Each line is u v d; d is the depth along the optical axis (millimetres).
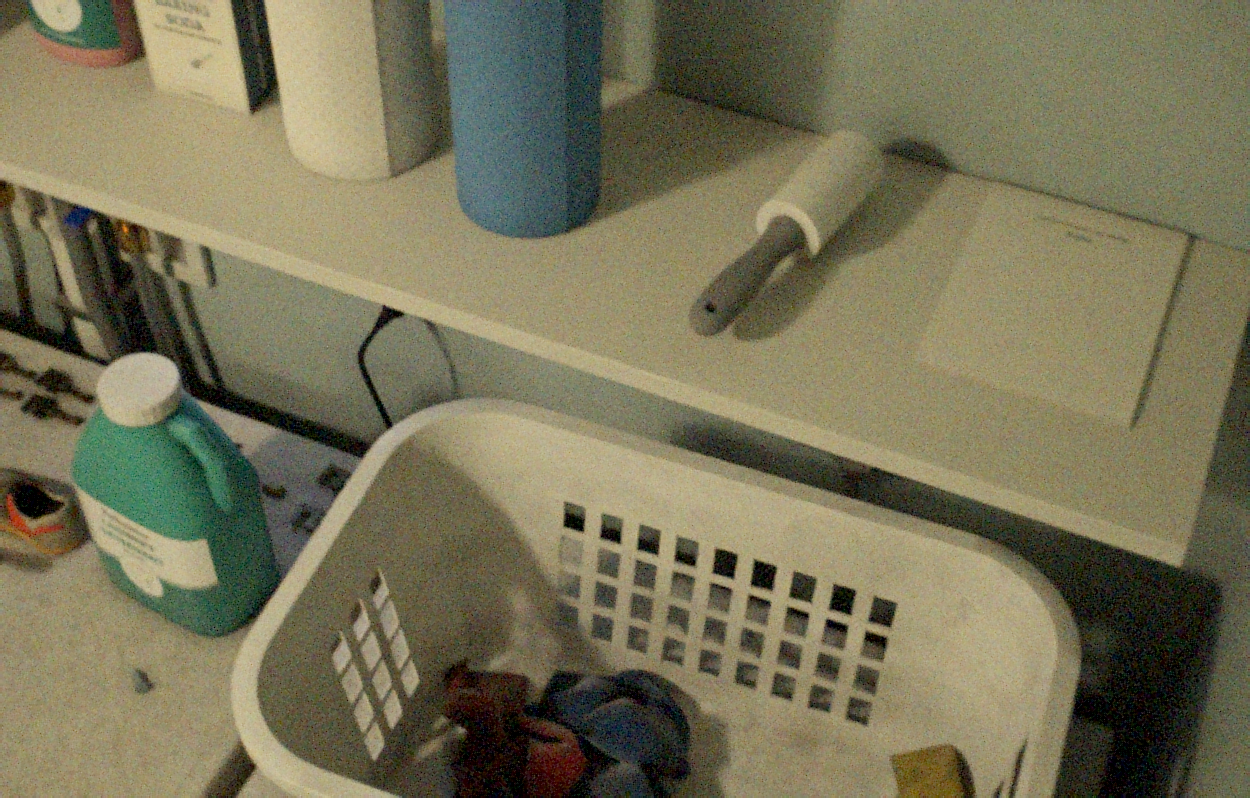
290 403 1862
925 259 1194
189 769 1434
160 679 1498
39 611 1548
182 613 1512
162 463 1391
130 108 1303
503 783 1381
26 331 1882
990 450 1066
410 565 1401
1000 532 1520
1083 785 1438
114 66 1341
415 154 1249
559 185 1170
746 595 1388
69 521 1575
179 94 1311
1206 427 1083
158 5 1252
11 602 1554
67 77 1330
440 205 1227
